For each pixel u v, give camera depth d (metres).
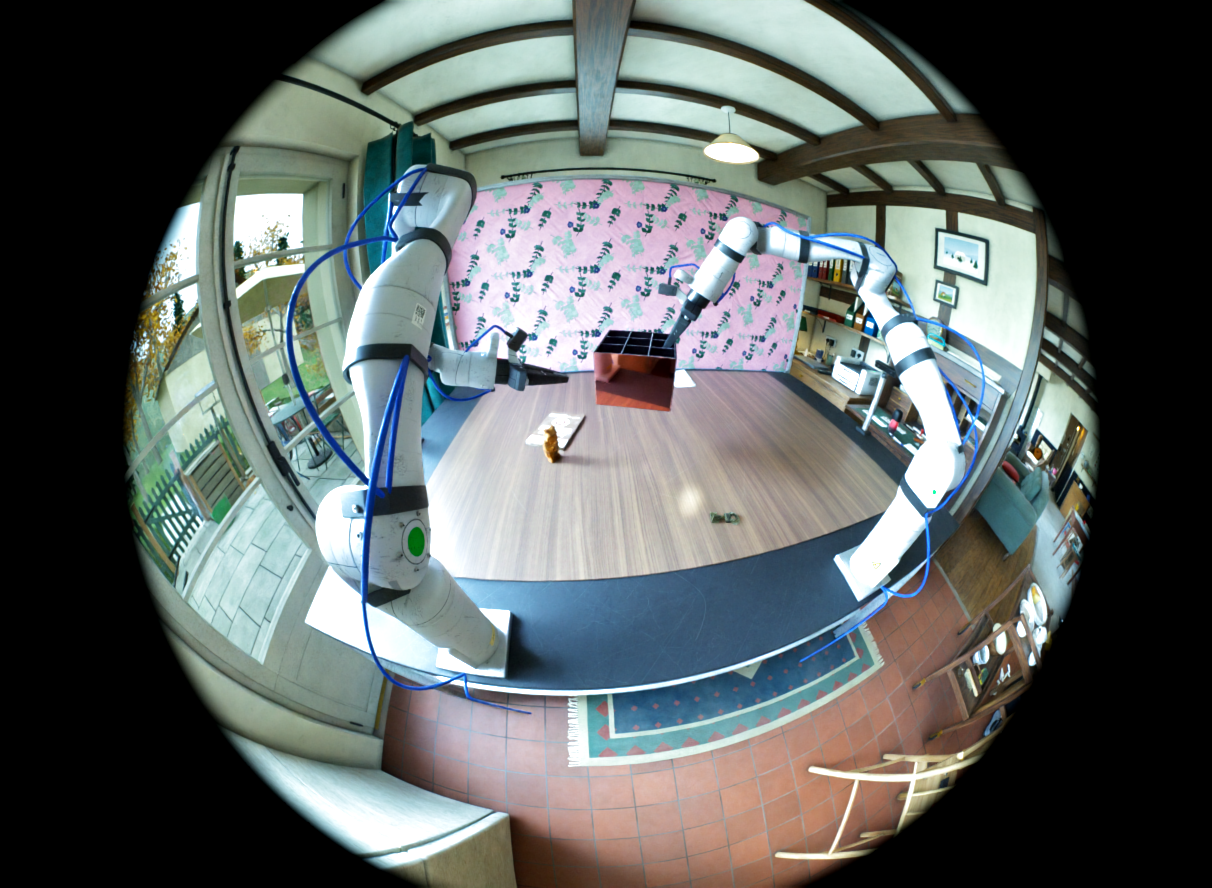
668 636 0.379
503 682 0.301
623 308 1.240
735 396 1.143
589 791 0.459
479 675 0.299
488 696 0.787
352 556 0.144
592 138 1.229
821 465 0.731
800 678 0.772
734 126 1.032
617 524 0.586
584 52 0.366
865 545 0.388
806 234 0.377
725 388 1.214
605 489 0.679
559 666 0.335
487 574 0.467
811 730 0.530
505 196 0.888
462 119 0.845
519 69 0.503
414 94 0.418
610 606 0.430
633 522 0.590
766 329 1.335
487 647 0.311
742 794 0.364
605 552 0.525
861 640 0.817
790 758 0.448
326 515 0.150
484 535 0.547
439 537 0.529
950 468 0.208
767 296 1.232
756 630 0.366
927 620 0.698
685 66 0.505
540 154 1.488
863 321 1.556
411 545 0.183
